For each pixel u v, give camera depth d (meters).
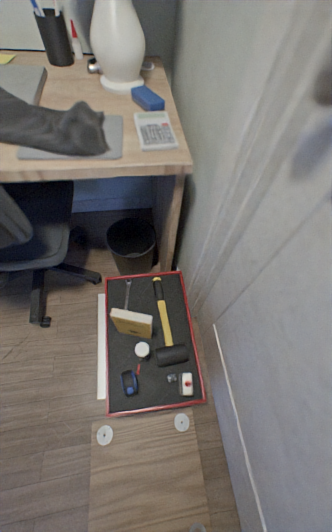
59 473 0.782
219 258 0.611
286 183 0.359
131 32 0.541
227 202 0.446
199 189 0.629
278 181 0.378
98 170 0.479
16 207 0.493
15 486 0.763
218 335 0.794
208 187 0.553
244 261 0.531
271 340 0.450
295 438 0.405
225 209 0.459
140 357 0.631
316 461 0.360
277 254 0.411
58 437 0.829
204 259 0.643
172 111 0.601
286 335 0.401
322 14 0.226
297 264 0.356
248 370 0.568
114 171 0.486
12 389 0.897
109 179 1.219
